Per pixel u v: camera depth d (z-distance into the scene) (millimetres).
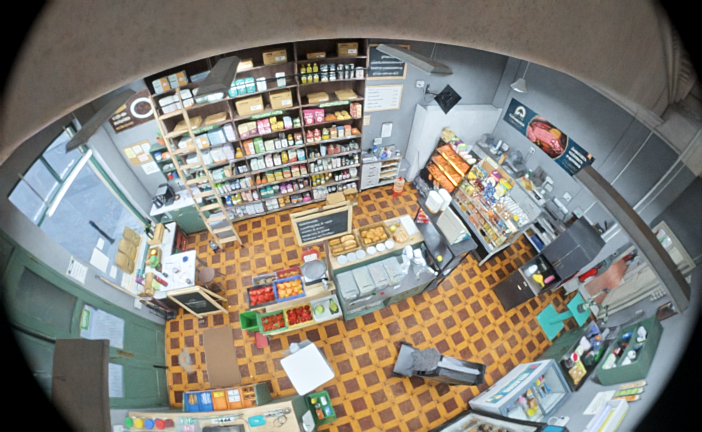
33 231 873
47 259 989
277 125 3312
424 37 141
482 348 2757
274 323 2700
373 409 2238
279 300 2575
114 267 2128
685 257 1116
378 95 3701
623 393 771
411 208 4718
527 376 1893
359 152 4156
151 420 1089
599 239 1833
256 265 3690
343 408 2244
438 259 2770
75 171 1528
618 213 835
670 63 278
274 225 4299
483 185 3458
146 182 3151
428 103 4177
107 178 2294
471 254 3958
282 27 107
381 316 3196
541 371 1771
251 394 1792
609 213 882
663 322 988
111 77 80
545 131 3576
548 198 3654
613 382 1022
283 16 102
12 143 51
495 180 3460
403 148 4909
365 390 2428
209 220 3317
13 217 650
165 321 2756
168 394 1965
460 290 3469
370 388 2449
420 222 3192
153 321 2461
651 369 686
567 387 1527
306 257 2187
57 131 1251
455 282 3576
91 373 292
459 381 1956
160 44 84
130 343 1795
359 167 4378
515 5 126
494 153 4774
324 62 2968
